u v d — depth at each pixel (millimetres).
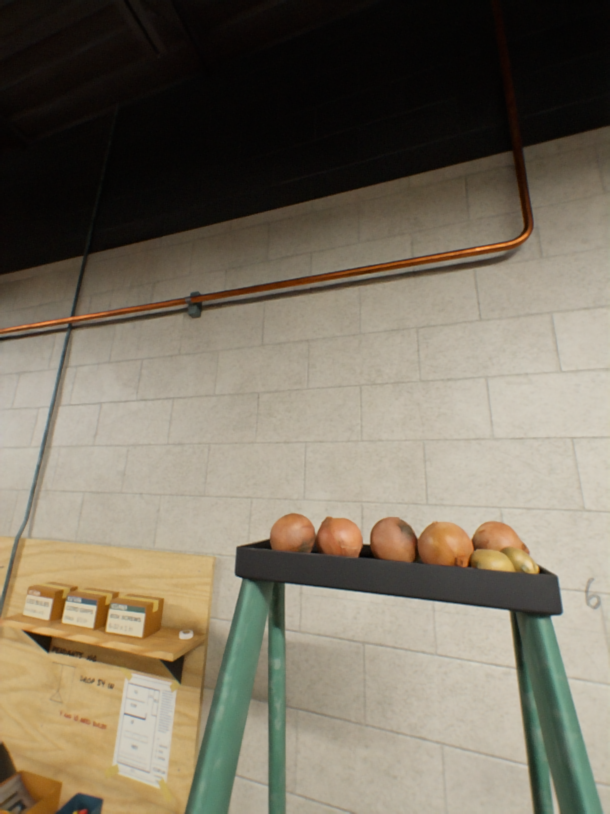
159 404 1555
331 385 1317
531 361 1119
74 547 1478
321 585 496
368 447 1214
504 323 1175
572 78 1324
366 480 1188
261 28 1900
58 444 1689
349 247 1448
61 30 1944
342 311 1382
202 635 1193
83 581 1421
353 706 1035
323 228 1515
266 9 1800
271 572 522
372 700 1024
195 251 1728
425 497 1116
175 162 1955
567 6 1409
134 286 1804
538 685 409
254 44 1967
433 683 989
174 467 1446
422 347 1243
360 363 1302
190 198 1839
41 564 1511
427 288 1294
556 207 1219
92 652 1327
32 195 2345
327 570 498
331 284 1430
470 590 438
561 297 1140
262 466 1322
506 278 1211
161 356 1624
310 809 1006
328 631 1107
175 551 1347
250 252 1613
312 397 1329
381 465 1184
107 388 1681
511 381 1123
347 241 1459
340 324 1370
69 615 1249
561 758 355
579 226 1179
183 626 1241
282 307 1478
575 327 1104
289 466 1288
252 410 1397
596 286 1116
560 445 1037
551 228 1206
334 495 1209
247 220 1670
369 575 479
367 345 1312
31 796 1111
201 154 1901
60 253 2081
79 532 1515
